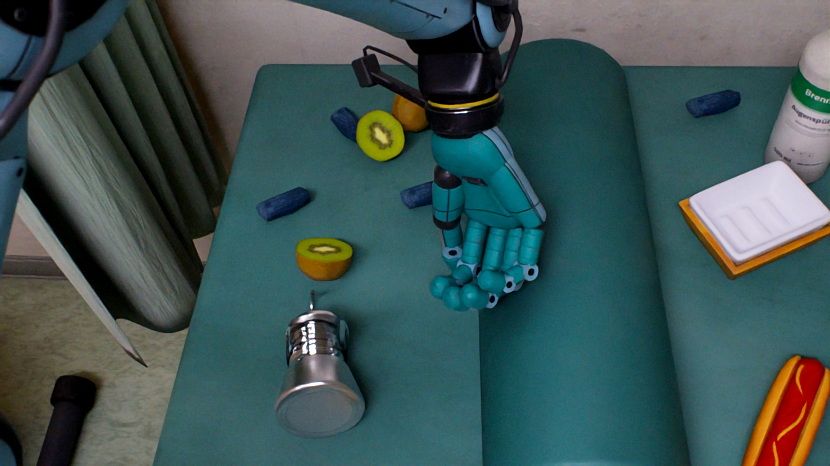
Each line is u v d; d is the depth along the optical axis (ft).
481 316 2.789
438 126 2.352
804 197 2.889
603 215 2.726
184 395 2.816
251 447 2.695
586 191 2.769
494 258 2.641
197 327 2.962
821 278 2.875
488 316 2.716
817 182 3.098
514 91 3.087
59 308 5.489
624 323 2.512
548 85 3.043
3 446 1.246
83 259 3.534
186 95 3.806
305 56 3.849
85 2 1.029
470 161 2.366
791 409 2.522
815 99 2.767
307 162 3.342
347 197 3.229
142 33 3.346
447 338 2.858
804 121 2.856
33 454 4.934
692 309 2.847
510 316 2.611
